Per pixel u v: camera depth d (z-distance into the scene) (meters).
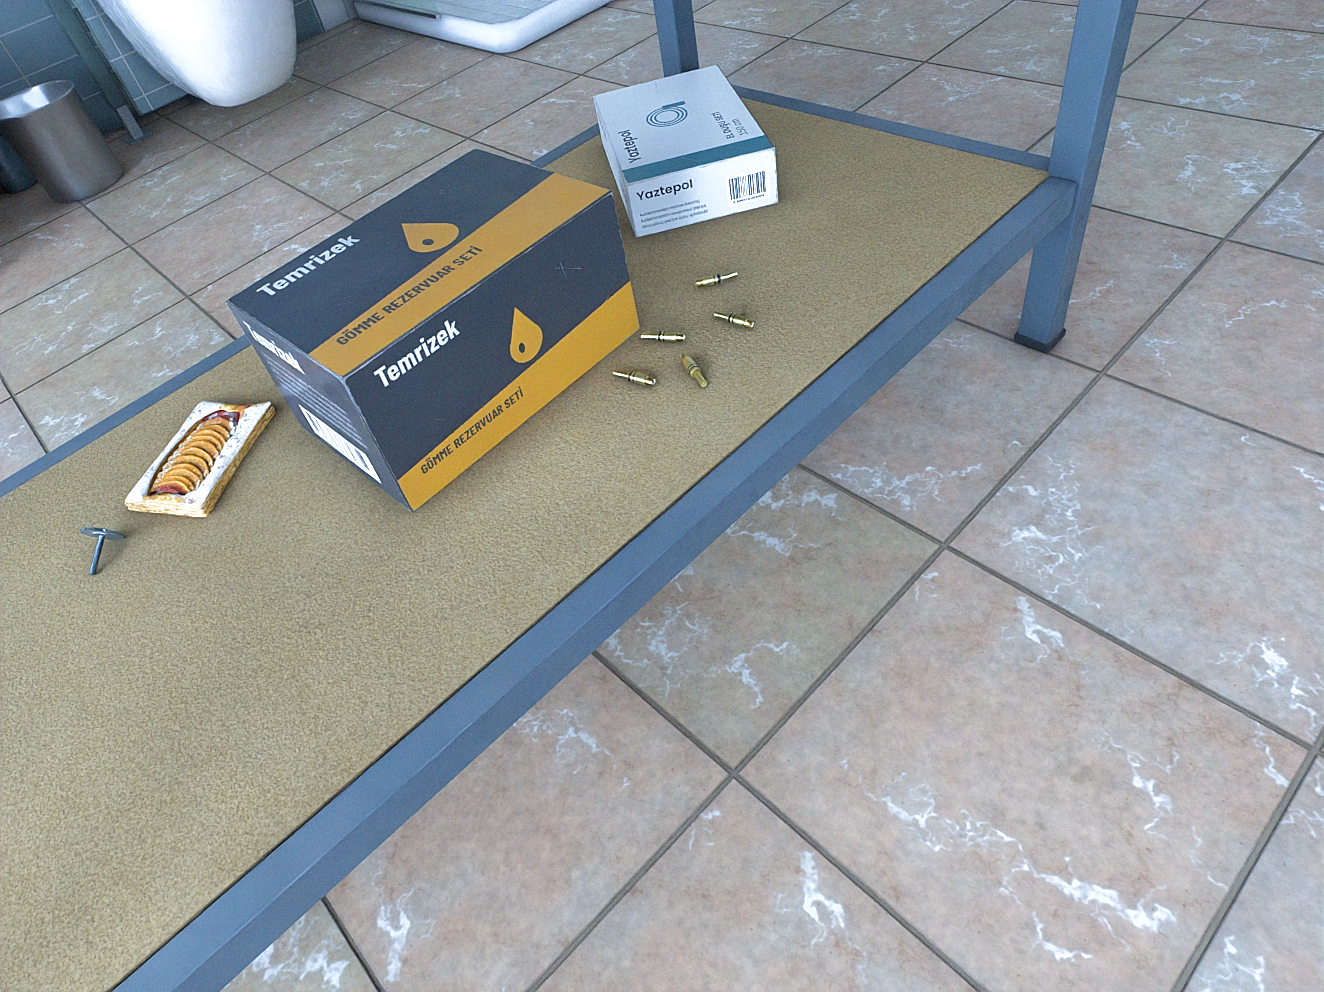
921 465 0.996
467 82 2.102
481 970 0.712
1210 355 1.027
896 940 0.669
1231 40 1.538
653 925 0.711
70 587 0.780
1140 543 0.870
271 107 2.249
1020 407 1.028
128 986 0.525
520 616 0.662
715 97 1.071
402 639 0.668
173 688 0.677
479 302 0.717
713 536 0.721
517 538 0.718
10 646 0.743
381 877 0.782
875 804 0.744
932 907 0.680
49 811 0.621
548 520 0.725
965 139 1.024
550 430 0.803
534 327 0.775
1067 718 0.763
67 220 1.988
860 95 1.663
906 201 0.954
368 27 2.571
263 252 1.684
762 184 0.982
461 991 0.704
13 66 2.159
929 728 0.781
